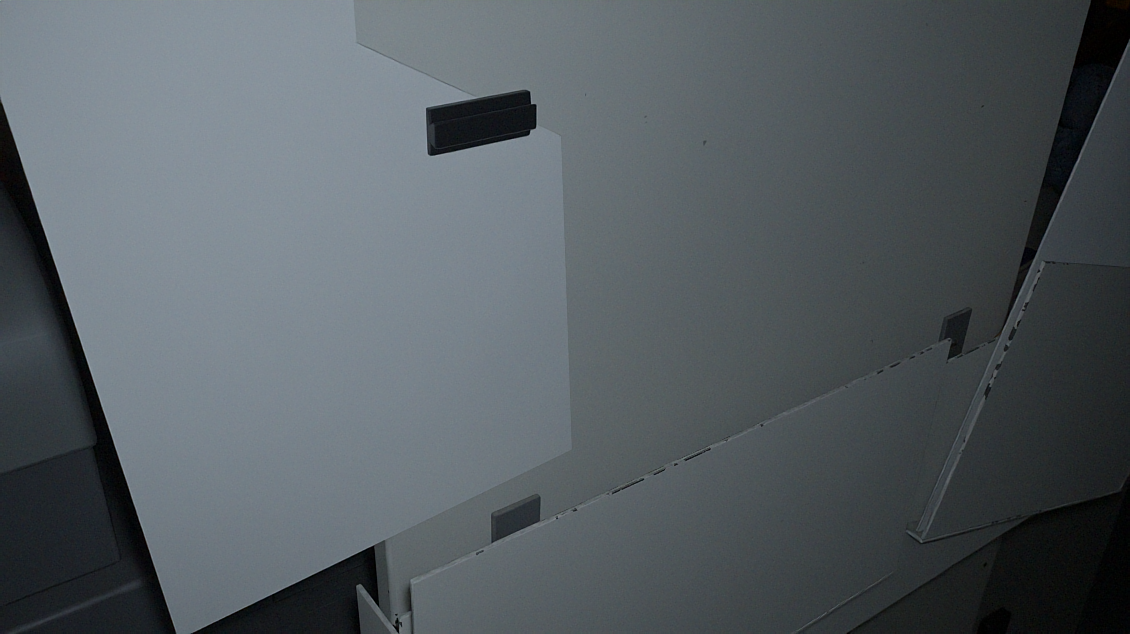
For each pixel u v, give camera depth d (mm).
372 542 504
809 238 612
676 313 569
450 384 492
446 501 523
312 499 471
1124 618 2188
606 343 545
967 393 719
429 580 442
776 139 558
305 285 423
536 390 528
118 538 689
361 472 482
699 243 556
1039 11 657
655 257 540
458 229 457
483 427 517
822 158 588
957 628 1145
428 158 432
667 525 531
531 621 496
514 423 529
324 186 409
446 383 490
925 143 643
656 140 506
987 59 645
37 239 1082
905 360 606
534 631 501
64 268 362
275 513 462
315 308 430
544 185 475
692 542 551
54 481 621
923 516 733
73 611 635
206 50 360
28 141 338
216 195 384
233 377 420
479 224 463
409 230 442
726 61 512
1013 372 700
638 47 475
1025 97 690
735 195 557
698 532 551
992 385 689
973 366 708
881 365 723
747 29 511
